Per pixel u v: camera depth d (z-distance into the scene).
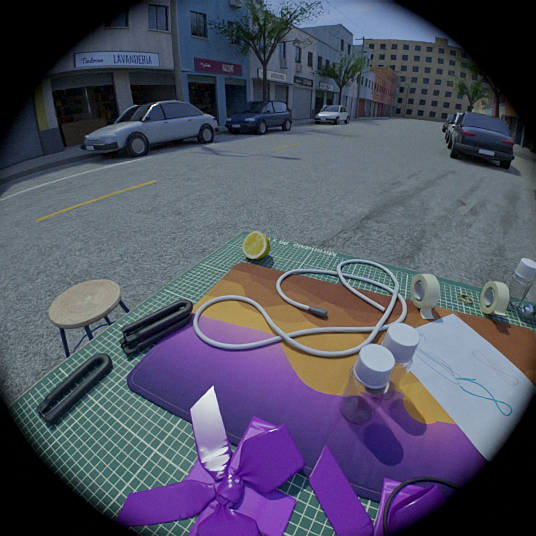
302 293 0.438
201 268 0.512
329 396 0.282
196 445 0.237
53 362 1.230
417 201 3.416
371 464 0.219
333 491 0.201
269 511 0.191
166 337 0.356
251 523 0.176
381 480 0.207
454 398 0.269
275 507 0.193
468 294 0.434
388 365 0.211
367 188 3.901
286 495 0.201
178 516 0.184
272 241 0.610
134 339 0.330
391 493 0.192
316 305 0.412
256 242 0.523
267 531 0.177
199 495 0.199
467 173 5.287
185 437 0.246
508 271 1.941
